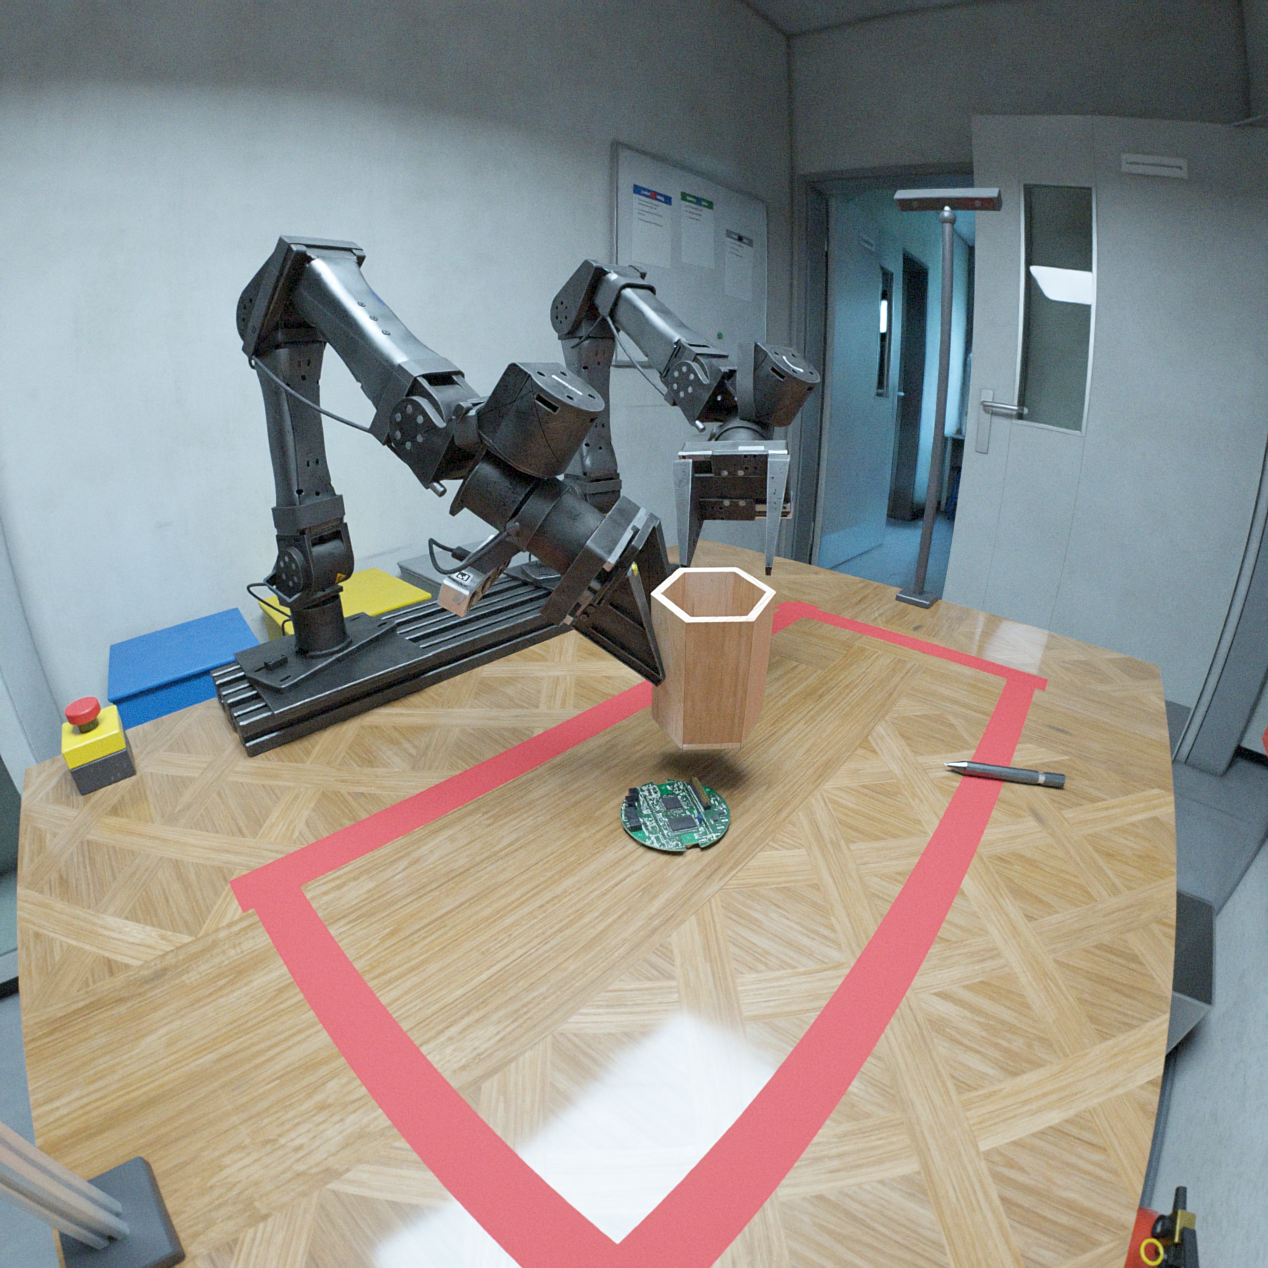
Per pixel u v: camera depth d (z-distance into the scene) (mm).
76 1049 214
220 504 1224
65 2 497
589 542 404
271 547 1352
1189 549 1363
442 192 1354
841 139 2167
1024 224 1416
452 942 353
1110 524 1542
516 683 686
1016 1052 251
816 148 2267
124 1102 196
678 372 621
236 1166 186
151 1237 131
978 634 817
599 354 775
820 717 618
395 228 1306
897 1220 177
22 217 659
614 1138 234
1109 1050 233
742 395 564
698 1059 279
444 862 423
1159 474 1379
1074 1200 160
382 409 435
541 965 341
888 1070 259
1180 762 1525
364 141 1144
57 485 914
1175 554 1401
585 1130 238
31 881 321
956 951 331
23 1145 107
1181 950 731
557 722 612
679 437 2354
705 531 2650
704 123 1918
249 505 1280
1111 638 1624
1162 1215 288
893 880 399
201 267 1001
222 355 1116
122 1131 180
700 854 438
